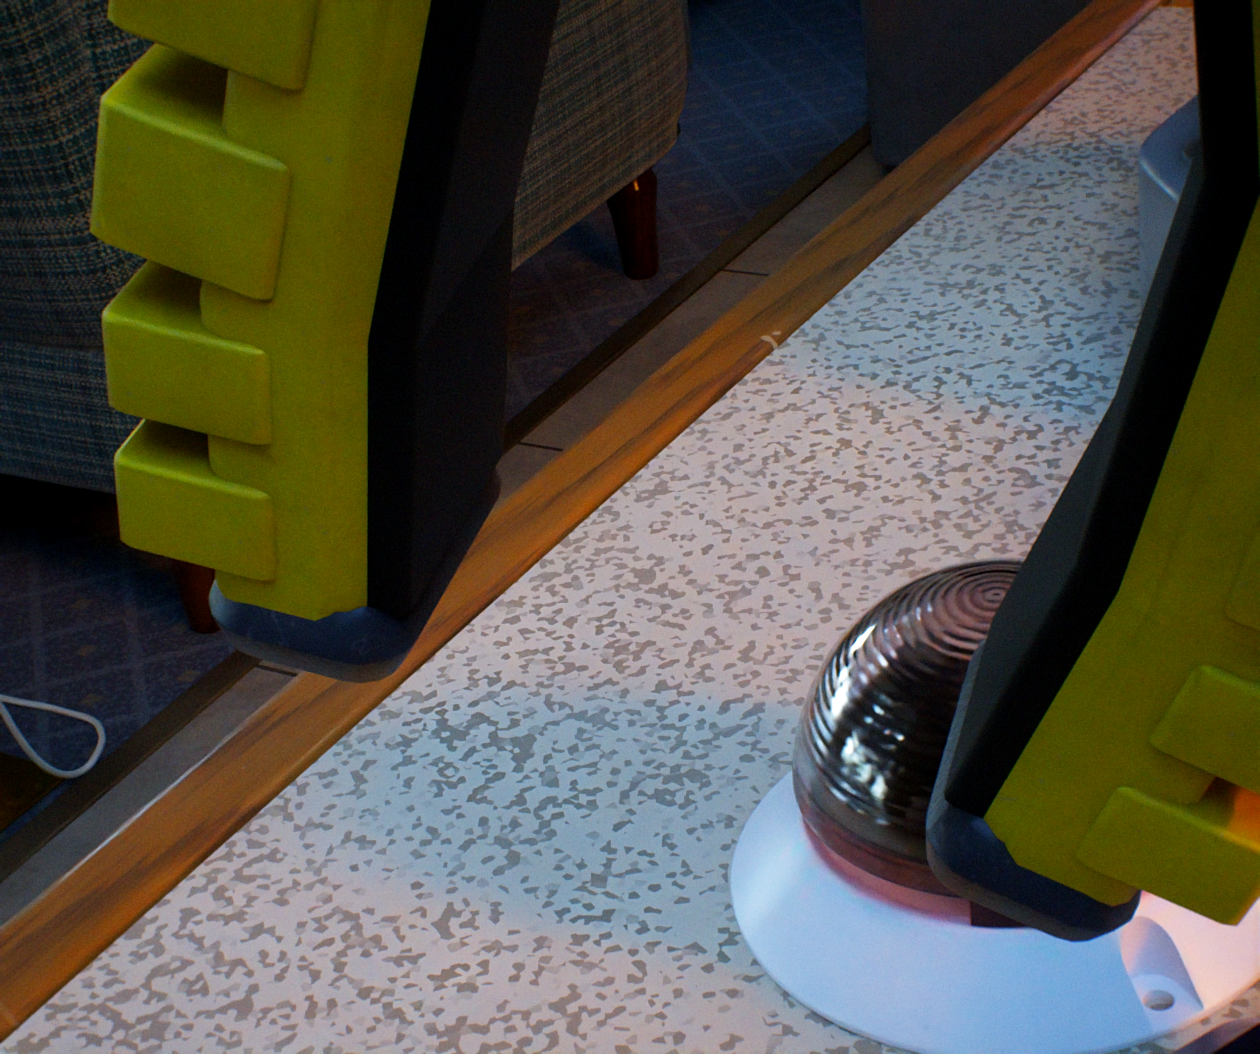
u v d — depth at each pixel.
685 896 0.422
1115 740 0.135
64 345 1.860
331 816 0.458
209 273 0.134
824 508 0.535
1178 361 0.121
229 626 0.151
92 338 1.838
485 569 0.531
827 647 0.486
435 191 0.128
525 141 0.145
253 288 0.133
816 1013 0.391
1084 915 0.144
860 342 0.606
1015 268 0.632
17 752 1.879
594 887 0.428
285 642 0.150
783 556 0.519
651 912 0.420
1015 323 0.603
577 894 0.427
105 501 2.235
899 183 0.692
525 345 2.408
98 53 1.720
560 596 0.518
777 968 0.398
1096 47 0.770
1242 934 0.385
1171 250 0.126
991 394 0.572
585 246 2.609
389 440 0.140
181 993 0.418
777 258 2.511
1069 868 0.142
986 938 0.379
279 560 0.146
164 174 0.130
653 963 0.408
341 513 0.143
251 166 0.128
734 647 0.491
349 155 0.127
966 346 0.596
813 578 0.510
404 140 0.127
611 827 0.443
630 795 0.451
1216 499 0.123
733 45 3.128
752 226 2.587
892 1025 0.382
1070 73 0.753
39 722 1.913
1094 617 0.132
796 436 0.567
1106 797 0.138
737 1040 0.388
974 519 0.522
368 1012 0.407
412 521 0.144
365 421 0.139
